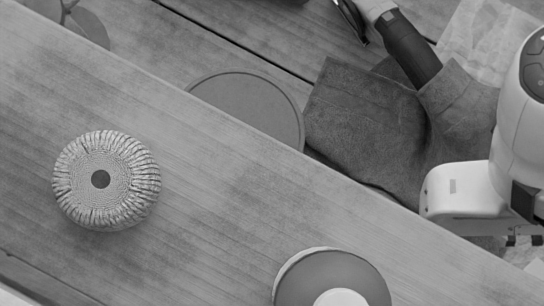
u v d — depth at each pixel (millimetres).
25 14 836
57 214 827
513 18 1319
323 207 826
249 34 1320
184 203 827
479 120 1179
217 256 824
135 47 1319
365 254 824
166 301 822
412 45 1189
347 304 604
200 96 1196
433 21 1320
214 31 1323
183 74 1317
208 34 1320
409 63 1191
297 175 828
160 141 830
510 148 845
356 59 1318
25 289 956
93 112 831
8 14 836
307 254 706
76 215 760
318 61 1318
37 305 701
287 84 1316
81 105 832
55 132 831
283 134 1193
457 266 823
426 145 1277
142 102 832
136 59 1319
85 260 824
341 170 1305
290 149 830
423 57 1185
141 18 1322
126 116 831
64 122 831
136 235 825
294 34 1320
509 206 954
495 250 1297
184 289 823
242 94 1196
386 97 1299
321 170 828
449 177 966
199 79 1196
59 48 835
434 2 1322
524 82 787
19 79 833
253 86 1197
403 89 1274
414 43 1190
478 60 1316
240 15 1321
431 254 824
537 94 778
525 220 951
